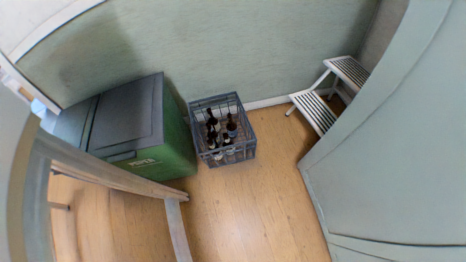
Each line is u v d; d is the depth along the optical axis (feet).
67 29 1.147
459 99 0.312
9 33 0.628
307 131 3.343
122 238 2.430
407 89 0.622
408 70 0.559
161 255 2.280
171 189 2.190
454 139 0.372
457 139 0.354
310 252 2.148
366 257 1.042
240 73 2.709
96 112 1.888
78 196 2.888
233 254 2.272
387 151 0.887
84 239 2.341
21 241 0.213
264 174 2.973
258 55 2.424
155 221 2.629
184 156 2.329
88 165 0.906
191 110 3.002
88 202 2.818
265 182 2.895
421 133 0.589
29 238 0.270
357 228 1.282
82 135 1.700
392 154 0.842
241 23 1.860
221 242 2.399
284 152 3.157
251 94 3.285
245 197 2.788
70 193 2.924
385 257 0.784
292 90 3.437
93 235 2.416
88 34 1.351
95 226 2.531
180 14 1.567
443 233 0.344
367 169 1.126
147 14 1.440
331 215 1.841
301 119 3.503
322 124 2.561
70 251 2.119
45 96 1.751
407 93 0.630
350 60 2.297
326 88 3.567
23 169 0.374
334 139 1.512
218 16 1.707
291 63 2.702
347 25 2.007
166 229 2.549
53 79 1.619
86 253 2.161
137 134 1.614
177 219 2.010
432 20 0.279
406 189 0.719
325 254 2.080
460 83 0.284
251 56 2.419
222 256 2.262
